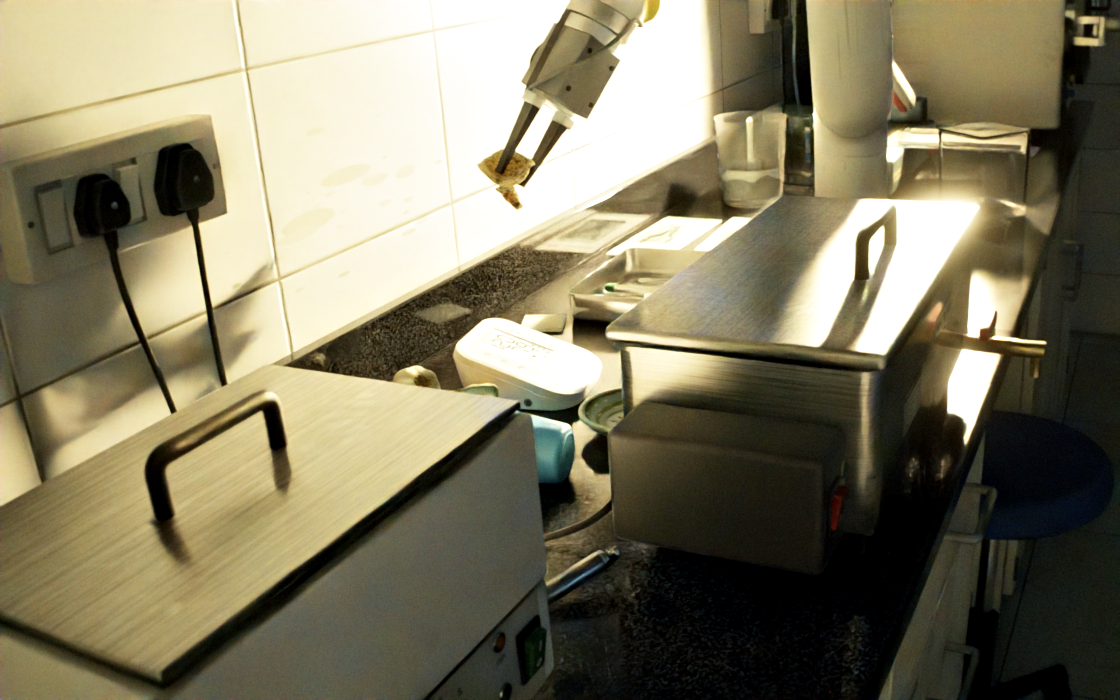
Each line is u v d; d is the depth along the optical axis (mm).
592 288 1360
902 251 899
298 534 478
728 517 723
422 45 1214
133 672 402
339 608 471
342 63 1100
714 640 706
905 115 1982
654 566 795
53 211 785
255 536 478
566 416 1052
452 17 1258
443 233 1291
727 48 2033
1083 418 2879
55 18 799
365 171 1149
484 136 1345
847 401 718
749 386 748
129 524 495
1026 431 1606
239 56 975
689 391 771
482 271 1302
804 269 871
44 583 449
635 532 763
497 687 601
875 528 754
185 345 958
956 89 2167
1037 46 2064
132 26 865
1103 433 2786
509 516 593
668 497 740
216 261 981
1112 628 2018
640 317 792
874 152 1175
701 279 865
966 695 1063
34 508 515
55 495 527
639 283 1418
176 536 482
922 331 821
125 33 860
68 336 846
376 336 1137
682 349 764
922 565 769
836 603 732
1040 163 1929
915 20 2155
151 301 919
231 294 1002
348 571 474
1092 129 3234
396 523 503
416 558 519
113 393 892
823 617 719
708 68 1960
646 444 733
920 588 765
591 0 1160
